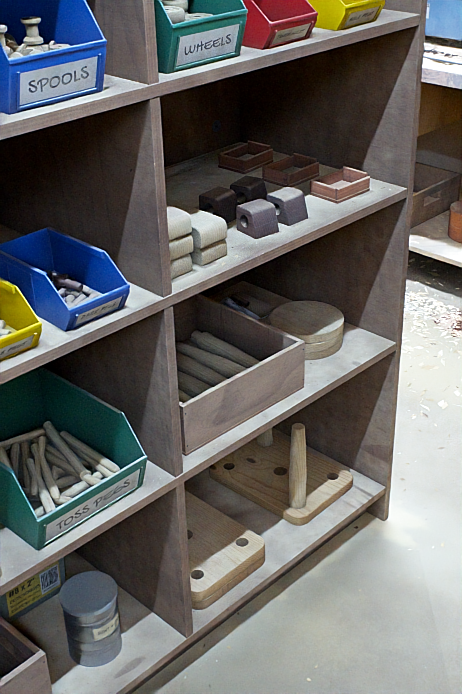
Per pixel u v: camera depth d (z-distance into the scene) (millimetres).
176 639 1719
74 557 1914
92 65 1157
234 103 1957
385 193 1720
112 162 1337
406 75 1651
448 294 3118
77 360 1622
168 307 1387
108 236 1413
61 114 1135
